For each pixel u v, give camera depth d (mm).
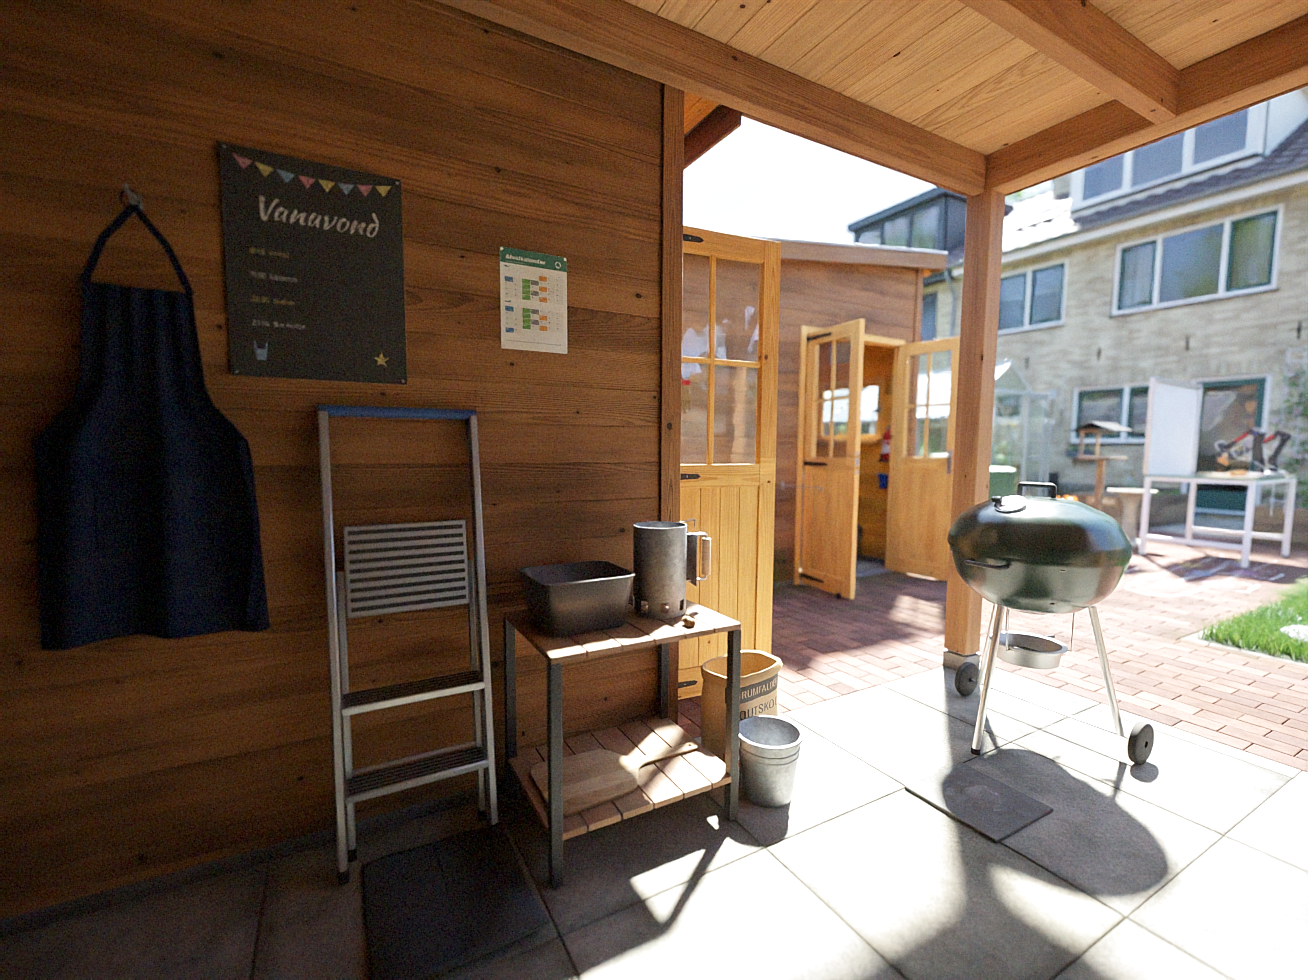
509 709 1771
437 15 1574
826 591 4448
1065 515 1965
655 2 1752
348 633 1585
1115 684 2721
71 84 1239
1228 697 2585
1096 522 1943
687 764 1757
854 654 3094
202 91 1345
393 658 1647
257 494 1459
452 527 1624
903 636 3400
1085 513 1980
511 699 1771
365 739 1628
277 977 1198
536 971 1215
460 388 1679
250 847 1511
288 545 1500
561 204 1783
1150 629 3558
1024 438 8695
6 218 1207
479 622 1646
